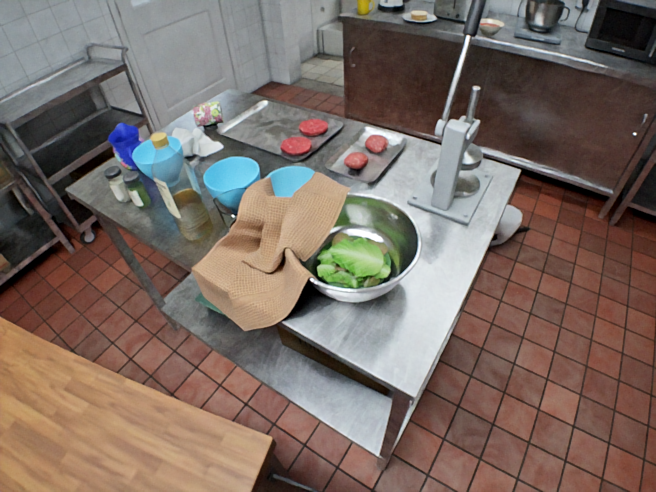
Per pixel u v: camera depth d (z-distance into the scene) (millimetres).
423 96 2338
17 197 2078
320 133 1222
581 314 1722
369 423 1255
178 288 1694
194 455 566
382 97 2511
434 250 864
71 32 2014
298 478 1312
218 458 563
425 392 1515
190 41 2768
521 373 1543
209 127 1288
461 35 1931
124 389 645
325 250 815
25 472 540
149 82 2614
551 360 1575
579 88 1813
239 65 3279
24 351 700
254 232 832
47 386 648
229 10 2935
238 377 1595
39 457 558
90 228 2159
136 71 2478
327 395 1330
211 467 554
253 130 1273
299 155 1145
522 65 1905
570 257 1971
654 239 2031
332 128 1257
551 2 1832
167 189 792
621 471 1236
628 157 1878
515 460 1308
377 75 2420
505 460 1311
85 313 1851
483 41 1888
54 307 1882
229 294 798
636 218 2159
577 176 2119
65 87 1840
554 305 1767
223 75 3192
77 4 1973
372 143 1126
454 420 1429
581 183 2104
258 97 1459
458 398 1489
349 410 1289
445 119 799
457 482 1273
